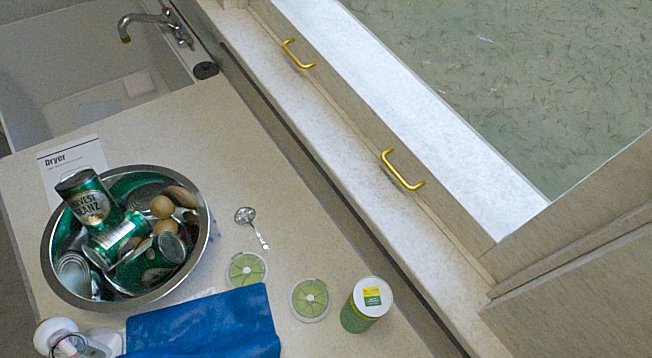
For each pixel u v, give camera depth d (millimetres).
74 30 1300
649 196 329
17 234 789
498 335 523
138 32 1431
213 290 759
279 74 758
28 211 817
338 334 739
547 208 427
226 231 830
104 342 671
